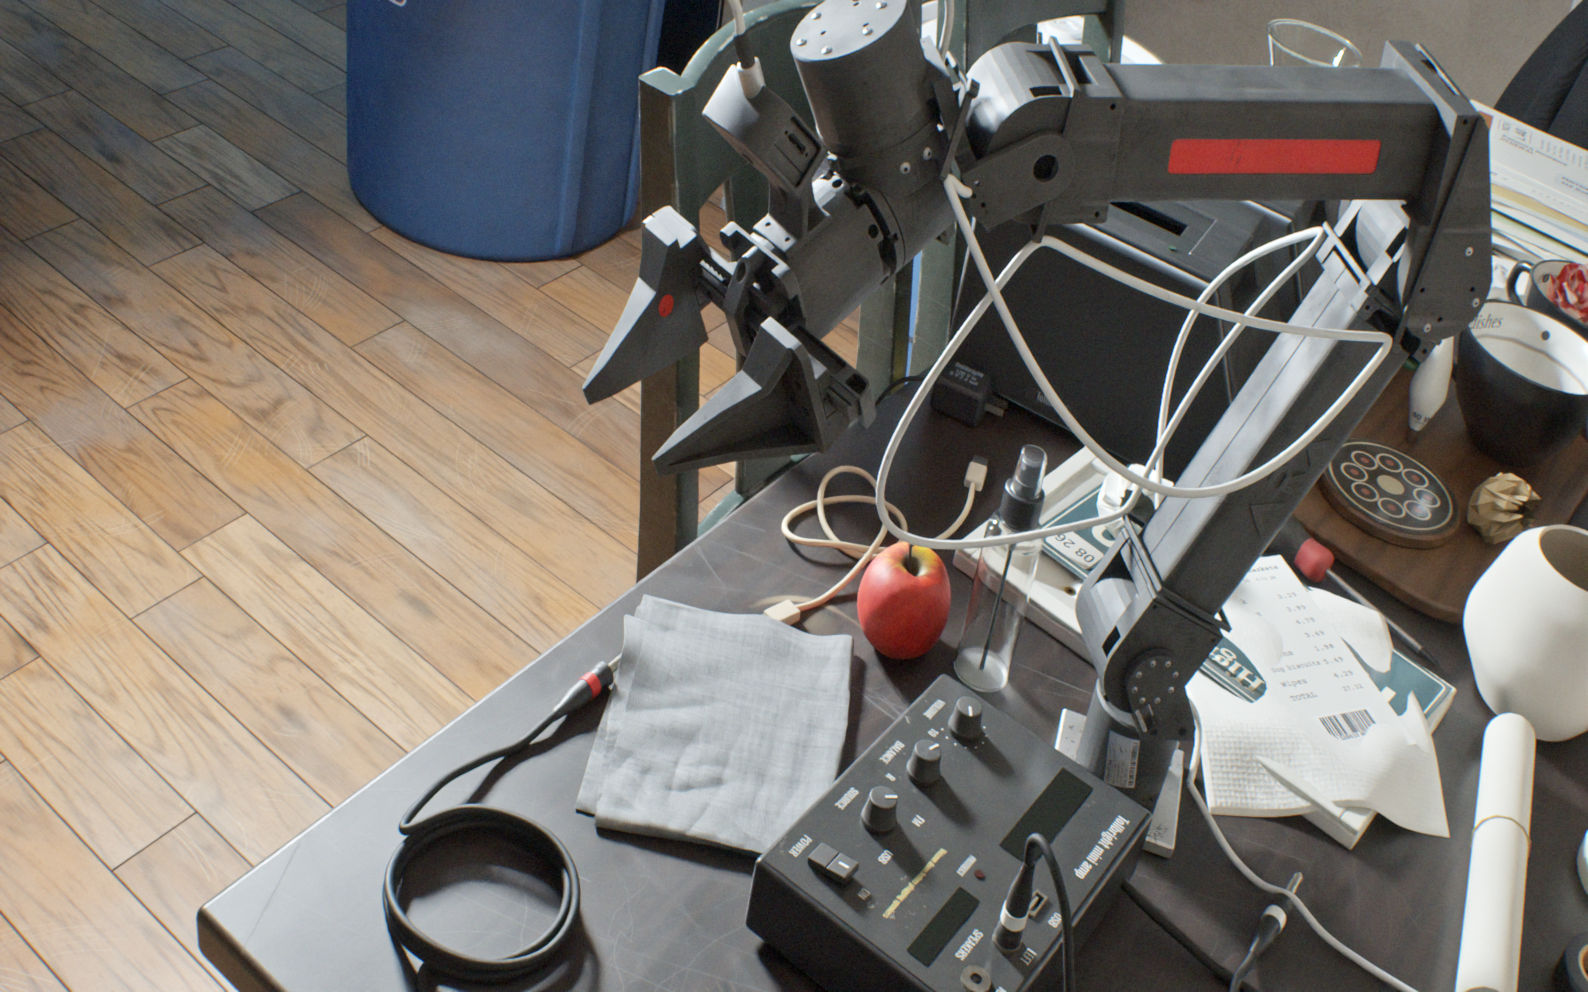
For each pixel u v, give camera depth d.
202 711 2.123
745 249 0.842
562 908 0.940
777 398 0.817
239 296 2.849
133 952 1.830
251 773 2.061
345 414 2.651
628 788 1.034
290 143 3.285
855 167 0.832
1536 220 1.833
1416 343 0.940
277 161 3.223
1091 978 0.988
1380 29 3.221
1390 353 0.913
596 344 2.930
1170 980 0.997
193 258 2.914
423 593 2.369
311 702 2.171
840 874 0.932
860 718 1.125
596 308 3.019
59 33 3.485
